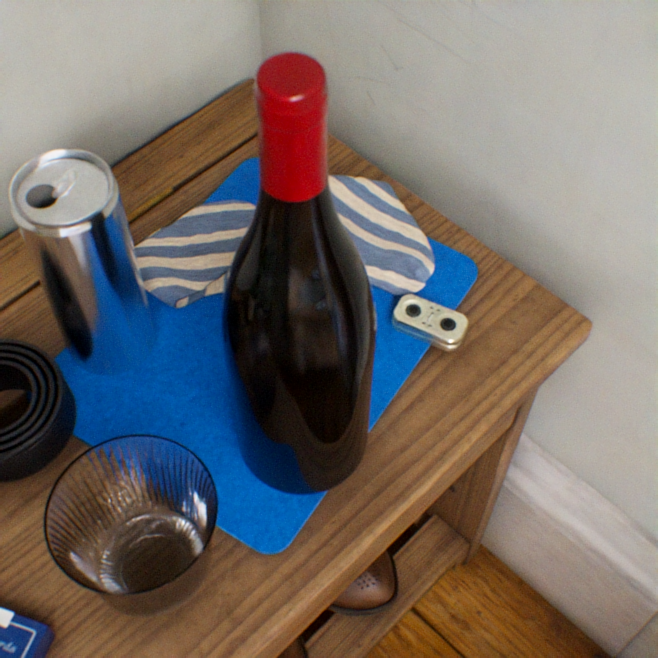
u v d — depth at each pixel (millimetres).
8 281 679
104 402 621
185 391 626
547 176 666
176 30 742
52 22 650
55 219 507
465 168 727
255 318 449
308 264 425
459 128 703
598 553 889
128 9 693
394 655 1011
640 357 713
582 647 1017
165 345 645
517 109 647
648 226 625
